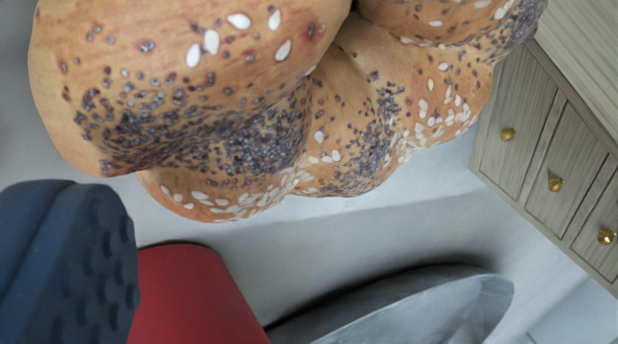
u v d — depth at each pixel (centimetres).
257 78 8.0
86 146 8.6
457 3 9.8
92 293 6.3
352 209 19.6
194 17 7.4
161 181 9.8
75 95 7.9
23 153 10.9
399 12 10.3
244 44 7.6
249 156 9.3
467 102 11.9
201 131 8.4
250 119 8.9
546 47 15.0
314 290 23.0
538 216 19.5
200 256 15.6
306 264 20.9
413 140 12.0
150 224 14.5
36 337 5.2
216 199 9.8
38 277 5.5
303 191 11.6
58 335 5.5
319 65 10.2
